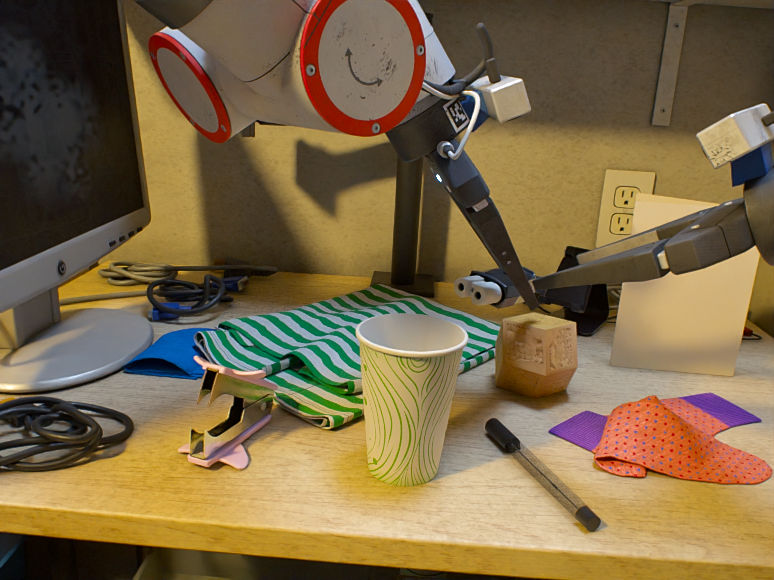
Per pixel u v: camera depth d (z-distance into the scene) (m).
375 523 0.447
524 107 0.494
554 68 0.927
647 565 0.431
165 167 0.998
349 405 0.597
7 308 0.581
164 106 0.972
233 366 0.663
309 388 0.625
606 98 0.935
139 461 0.502
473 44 0.924
